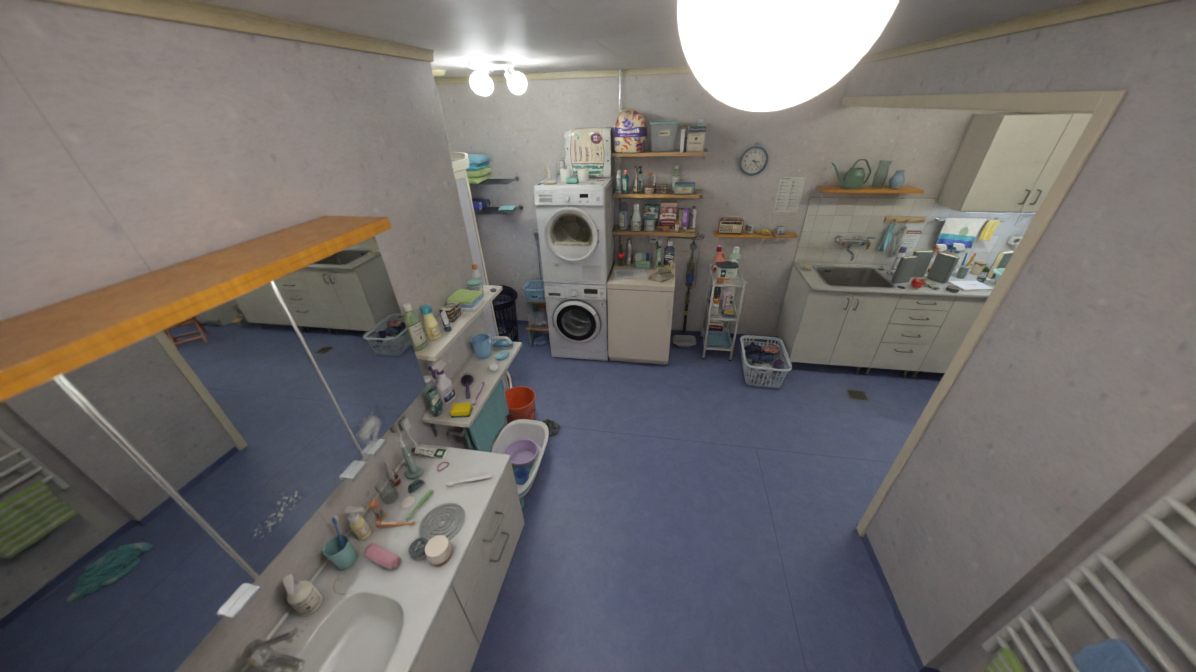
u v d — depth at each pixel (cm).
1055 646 114.9
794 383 353.6
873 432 299.6
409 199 170.5
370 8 101.6
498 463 175.8
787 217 348.6
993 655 145.7
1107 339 110.2
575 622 195.5
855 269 354.1
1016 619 128.1
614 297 346.9
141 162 83.9
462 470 173.0
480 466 174.7
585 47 184.6
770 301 393.7
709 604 200.7
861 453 282.4
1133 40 109.0
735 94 38.1
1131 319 104.9
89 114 76.0
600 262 335.3
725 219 351.1
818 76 34.7
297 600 120.2
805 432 301.6
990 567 142.4
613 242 372.2
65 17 72.2
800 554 221.3
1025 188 279.8
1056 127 259.1
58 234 73.2
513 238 406.5
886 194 325.4
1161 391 97.6
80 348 60.7
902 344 333.5
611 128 322.8
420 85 172.4
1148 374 100.4
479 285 212.1
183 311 73.4
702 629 191.3
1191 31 96.7
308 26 117.1
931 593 170.6
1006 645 131.4
